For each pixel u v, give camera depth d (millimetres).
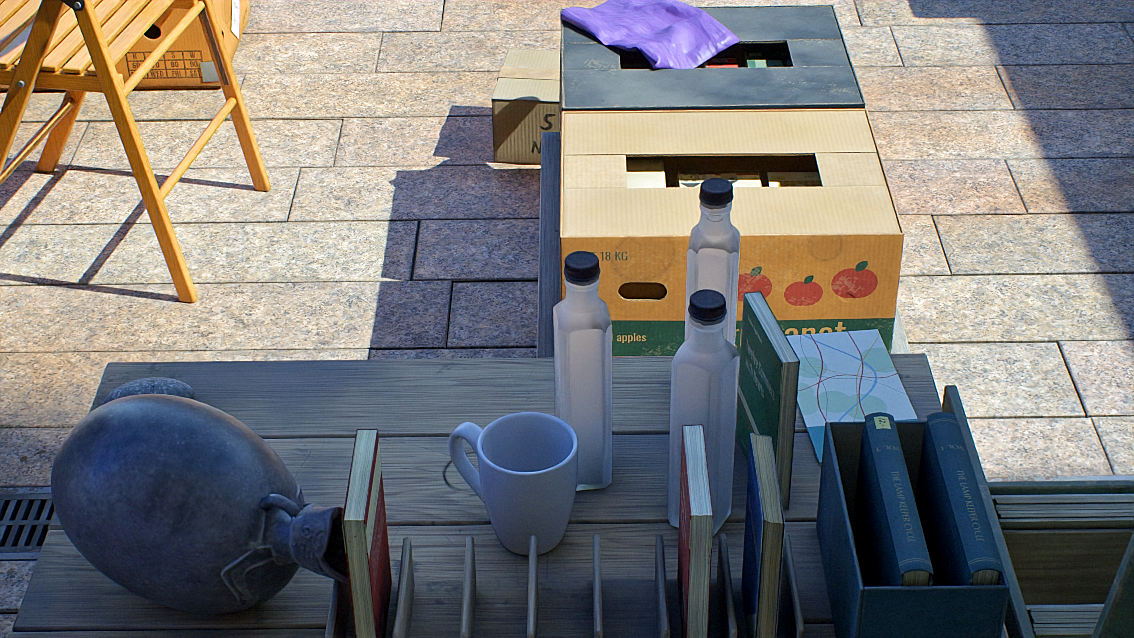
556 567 1468
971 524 1312
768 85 3014
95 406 1662
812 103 2953
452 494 1548
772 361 1460
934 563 1404
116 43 3060
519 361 1714
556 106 3510
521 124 3543
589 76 3051
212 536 1337
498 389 1677
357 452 1331
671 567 1466
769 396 1483
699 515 1266
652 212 2664
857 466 1464
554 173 3281
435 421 1636
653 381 1684
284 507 1346
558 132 3416
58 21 2912
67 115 3500
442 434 1622
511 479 1416
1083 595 1666
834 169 2769
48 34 2916
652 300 2669
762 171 2990
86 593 1449
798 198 2695
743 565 1413
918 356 1713
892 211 2659
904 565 1278
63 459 1379
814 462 1579
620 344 2714
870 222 2633
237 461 1362
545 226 3123
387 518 1522
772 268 2632
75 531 1369
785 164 2982
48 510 2707
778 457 1491
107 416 1377
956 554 1322
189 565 1339
